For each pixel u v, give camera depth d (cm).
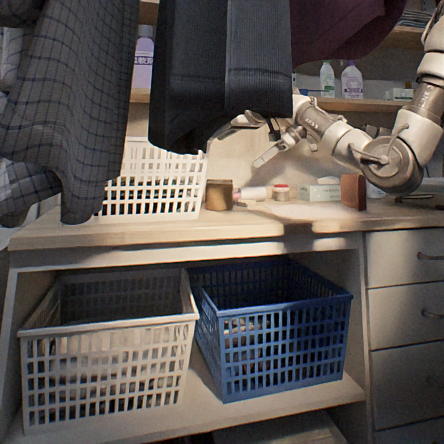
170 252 96.0
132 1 47.4
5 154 12.6
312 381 106.0
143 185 104.8
